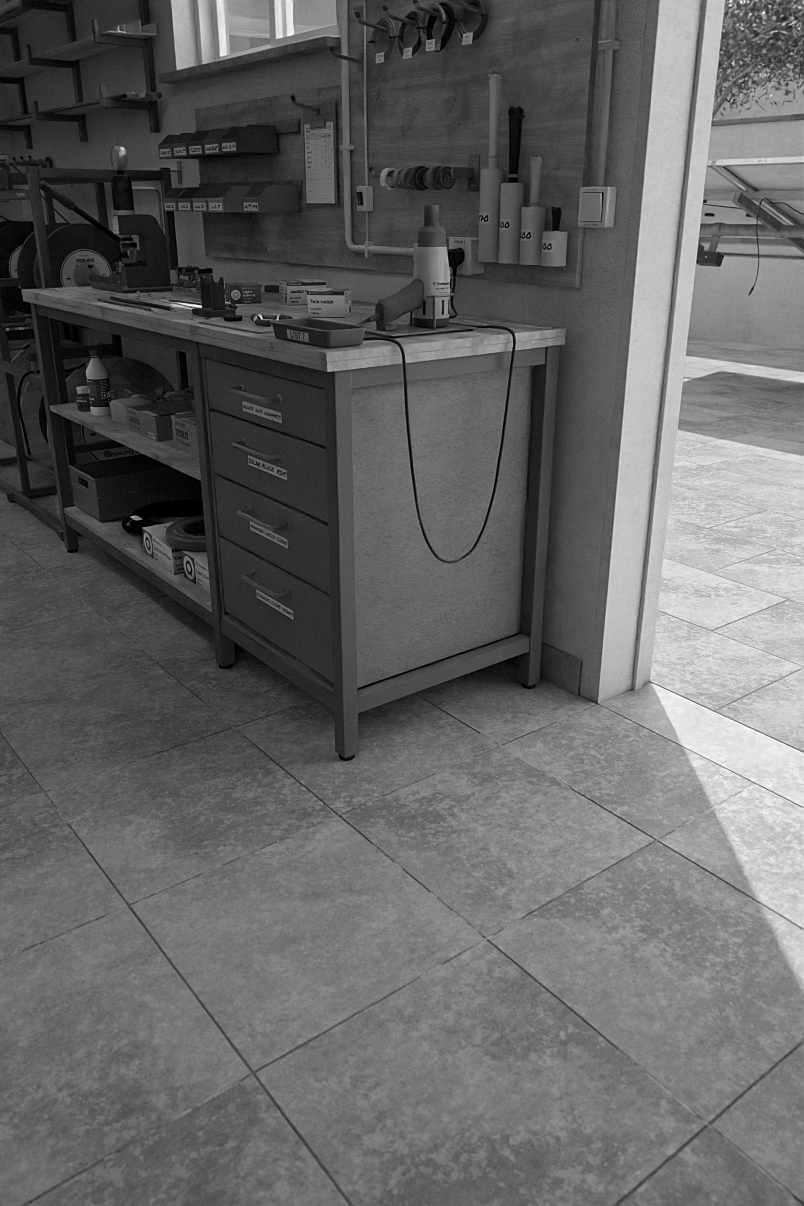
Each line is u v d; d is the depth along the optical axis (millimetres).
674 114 1938
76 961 1582
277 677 2532
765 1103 1333
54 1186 1220
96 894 1735
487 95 2200
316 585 2081
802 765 2137
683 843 1876
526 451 2251
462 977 1550
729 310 8732
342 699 2083
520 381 2171
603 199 1996
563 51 2004
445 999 1507
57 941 1625
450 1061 1398
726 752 2187
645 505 2273
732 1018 1472
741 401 6101
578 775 2099
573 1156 1258
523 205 2170
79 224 3565
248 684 2495
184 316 2358
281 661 2286
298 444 2004
